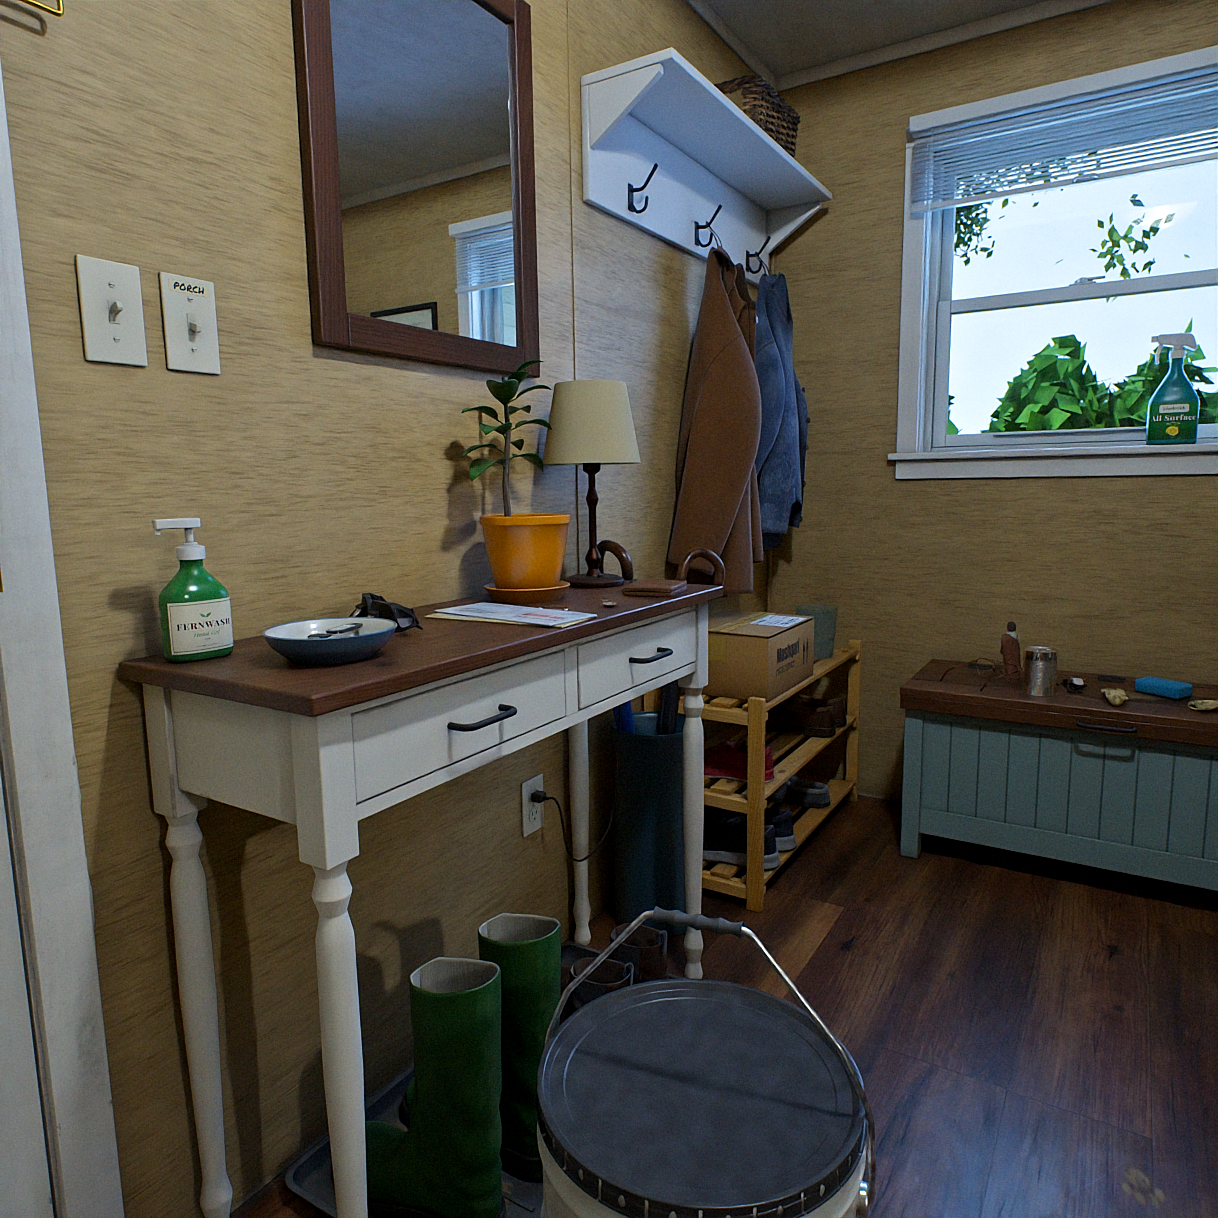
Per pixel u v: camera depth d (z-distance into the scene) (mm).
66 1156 969
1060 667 2341
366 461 1299
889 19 2233
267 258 1133
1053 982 1678
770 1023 943
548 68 1622
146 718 1013
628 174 1855
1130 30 2080
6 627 884
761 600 2729
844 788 2569
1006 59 2227
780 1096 831
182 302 1032
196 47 1033
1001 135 2222
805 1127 791
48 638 917
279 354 1158
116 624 993
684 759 1637
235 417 1107
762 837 1944
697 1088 844
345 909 899
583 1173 746
